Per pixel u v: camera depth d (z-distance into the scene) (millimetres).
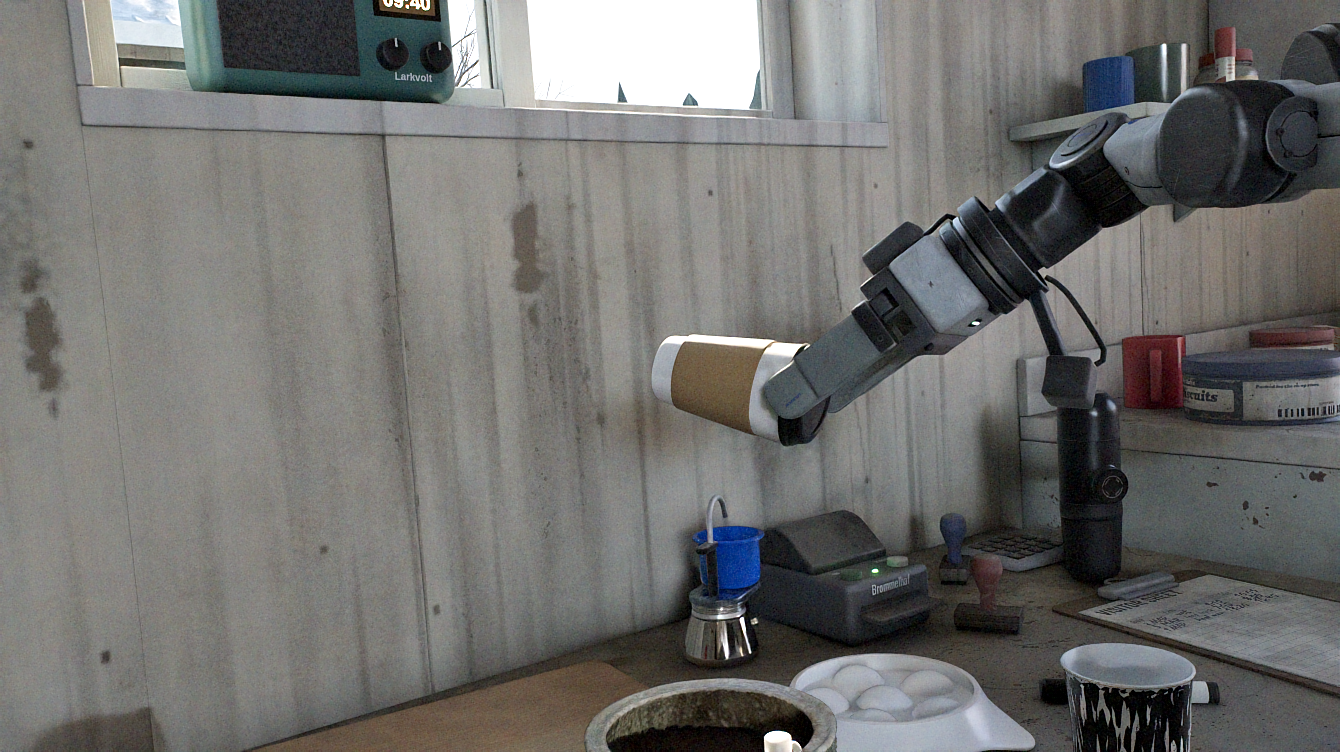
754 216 1246
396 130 988
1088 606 1145
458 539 1044
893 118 1374
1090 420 1207
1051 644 1050
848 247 1336
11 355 827
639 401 1162
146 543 884
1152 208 1721
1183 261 1779
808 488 1311
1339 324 2062
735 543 1060
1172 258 1759
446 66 1040
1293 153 479
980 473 1499
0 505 826
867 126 1340
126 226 868
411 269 1007
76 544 856
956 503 1472
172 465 894
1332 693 898
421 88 1045
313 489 961
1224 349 1827
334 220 964
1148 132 544
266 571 940
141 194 873
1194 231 1794
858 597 1074
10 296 825
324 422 965
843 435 1342
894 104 1374
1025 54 1522
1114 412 1212
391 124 986
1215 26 1779
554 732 908
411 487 1015
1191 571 1247
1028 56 1526
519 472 1080
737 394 674
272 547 943
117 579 874
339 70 994
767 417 669
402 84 1033
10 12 820
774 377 649
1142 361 1515
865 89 1371
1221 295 1851
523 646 1090
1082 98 1602
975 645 1060
